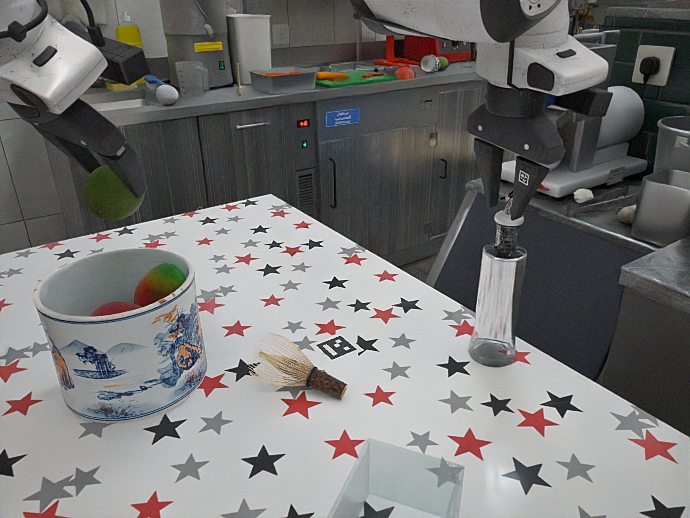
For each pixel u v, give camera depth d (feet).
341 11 8.919
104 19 6.913
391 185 8.071
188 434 2.119
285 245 3.646
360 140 7.468
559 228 3.665
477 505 1.821
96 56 1.512
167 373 2.177
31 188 7.341
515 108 1.905
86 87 1.514
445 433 2.113
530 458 1.998
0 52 1.440
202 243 3.685
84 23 6.218
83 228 6.033
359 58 9.195
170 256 2.440
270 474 1.943
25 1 1.463
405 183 8.211
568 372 2.437
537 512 1.795
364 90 7.190
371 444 2.065
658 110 4.354
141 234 3.826
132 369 2.084
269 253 3.539
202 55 6.708
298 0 8.454
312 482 1.910
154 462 1.996
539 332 3.604
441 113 8.226
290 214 4.137
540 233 3.758
